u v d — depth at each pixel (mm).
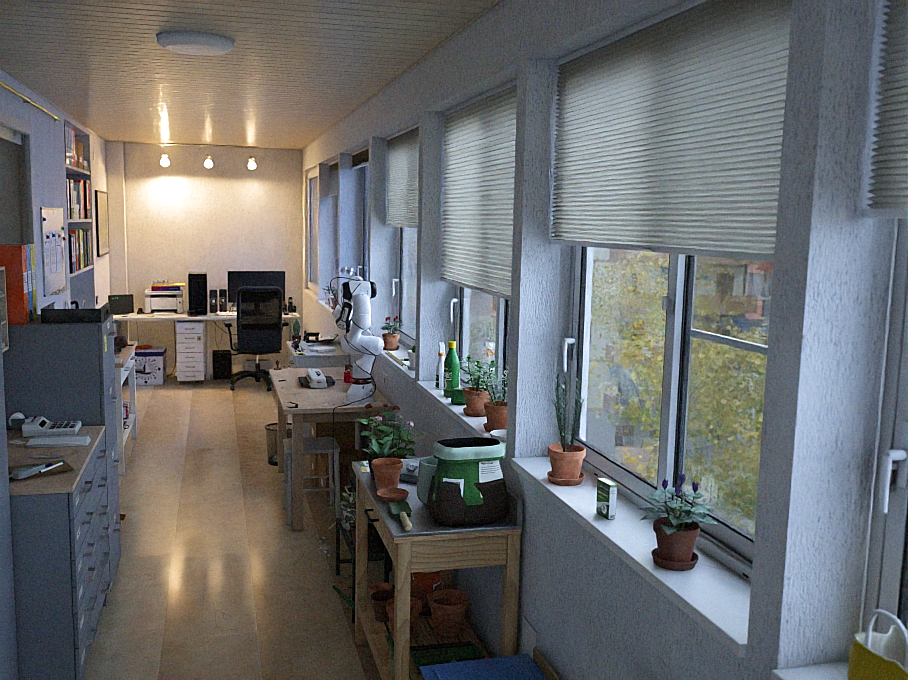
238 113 6819
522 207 2989
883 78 1512
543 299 3049
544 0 2762
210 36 3840
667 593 2031
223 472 6351
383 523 3065
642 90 2385
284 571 4597
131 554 4784
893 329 1606
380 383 5623
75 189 7741
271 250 10336
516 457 3105
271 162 10199
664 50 2268
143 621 3999
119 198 9715
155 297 9685
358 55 4299
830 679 1622
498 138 3592
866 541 1671
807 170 1553
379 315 5985
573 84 2801
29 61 4663
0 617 2904
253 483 6104
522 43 2964
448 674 2706
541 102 2950
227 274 9976
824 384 1598
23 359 3940
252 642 3823
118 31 3857
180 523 5281
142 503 5632
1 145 5572
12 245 3880
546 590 2825
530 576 2968
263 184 10211
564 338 3020
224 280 10246
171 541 4987
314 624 4004
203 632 3905
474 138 3887
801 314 1575
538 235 3012
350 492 4871
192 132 8456
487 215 3702
